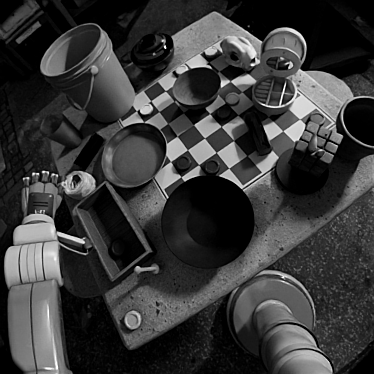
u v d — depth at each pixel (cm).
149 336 40.7
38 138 176.9
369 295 89.1
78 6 199.1
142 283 44.3
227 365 94.8
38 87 203.5
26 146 178.2
